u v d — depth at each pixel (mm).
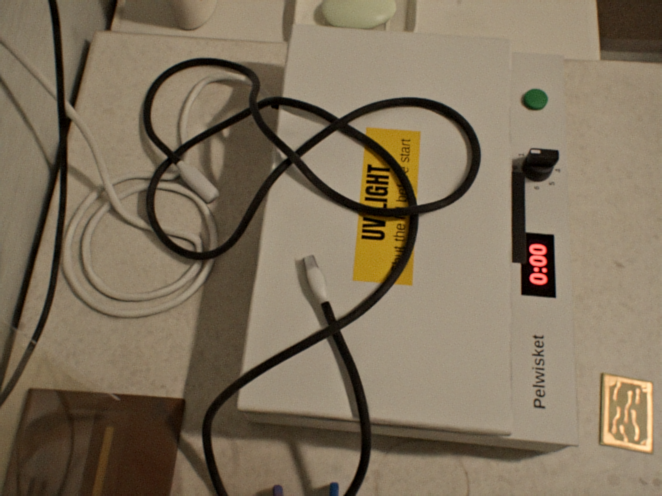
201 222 559
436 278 476
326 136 509
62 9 595
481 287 473
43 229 586
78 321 528
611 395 503
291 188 503
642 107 598
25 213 553
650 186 569
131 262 546
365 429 434
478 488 481
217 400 449
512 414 442
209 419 459
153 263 546
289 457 489
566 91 605
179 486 483
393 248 484
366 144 512
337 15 662
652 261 544
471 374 451
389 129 521
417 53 548
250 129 592
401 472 485
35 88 556
